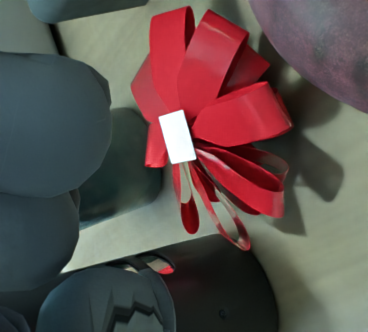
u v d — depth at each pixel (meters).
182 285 0.417
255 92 0.351
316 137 0.381
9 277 0.091
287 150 0.402
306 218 0.403
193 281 0.421
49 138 0.074
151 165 0.457
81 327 0.093
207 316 0.414
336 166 0.375
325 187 0.385
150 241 0.550
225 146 0.379
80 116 0.075
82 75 0.077
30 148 0.074
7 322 0.102
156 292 0.103
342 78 0.259
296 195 0.405
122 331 0.095
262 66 0.383
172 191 0.508
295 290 0.427
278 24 0.269
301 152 0.393
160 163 0.449
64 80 0.076
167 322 0.103
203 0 0.428
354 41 0.248
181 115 0.387
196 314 0.411
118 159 0.489
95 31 0.537
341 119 0.364
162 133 0.419
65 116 0.074
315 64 0.264
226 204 0.402
